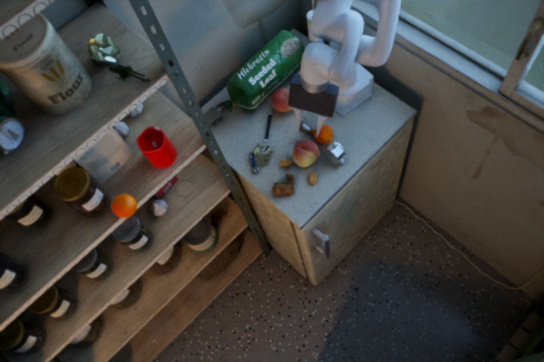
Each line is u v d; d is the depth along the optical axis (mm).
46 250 1238
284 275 2260
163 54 989
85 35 1115
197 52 1542
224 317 2212
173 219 1572
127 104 1015
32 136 1010
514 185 1588
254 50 1754
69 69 965
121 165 1311
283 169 1544
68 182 1166
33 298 1197
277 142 1588
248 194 1717
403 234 2273
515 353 1859
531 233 1720
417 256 2221
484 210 1849
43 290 1206
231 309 2224
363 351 2077
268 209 1636
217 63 1649
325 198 1483
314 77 1198
